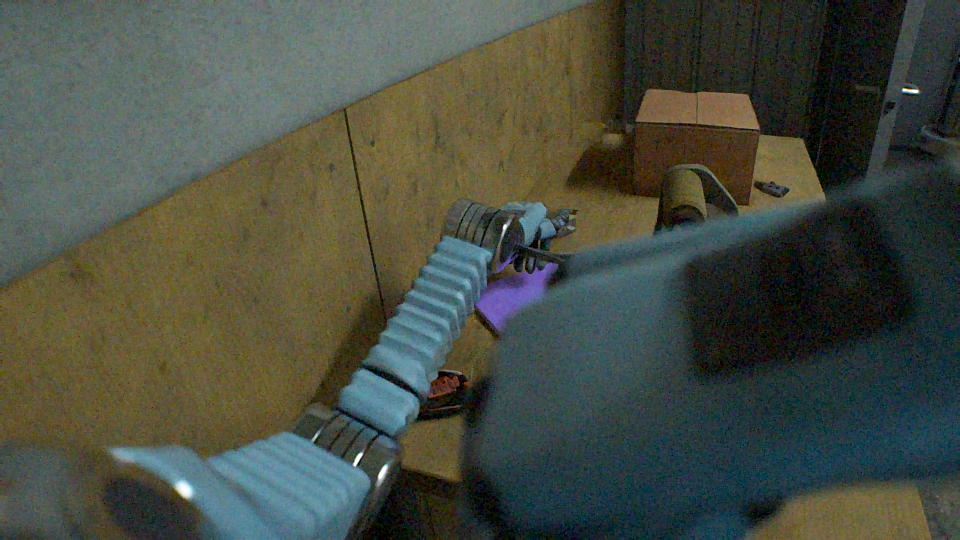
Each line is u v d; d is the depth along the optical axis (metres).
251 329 0.479
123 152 0.347
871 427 0.081
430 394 0.633
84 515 0.119
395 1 0.628
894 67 1.212
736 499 0.095
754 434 0.091
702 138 1.018
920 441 0.078
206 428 0.440
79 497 0.123
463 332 0.774
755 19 1.955
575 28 1.394
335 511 0.299
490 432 0.125
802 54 1.970
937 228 0.085
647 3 2.088
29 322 0.294
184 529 0.149
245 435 0.486
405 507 0.684
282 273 0.509
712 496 0.096
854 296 0.088
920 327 0.078
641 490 0.101
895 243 0.088
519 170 1.118
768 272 0.103
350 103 0.583
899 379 0.079
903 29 1.163
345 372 0.631
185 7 0.371
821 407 0.086
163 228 0.378
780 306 0.097
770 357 0.093
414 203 0.730
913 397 0.077
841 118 1.749
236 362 0.466
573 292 0.137
